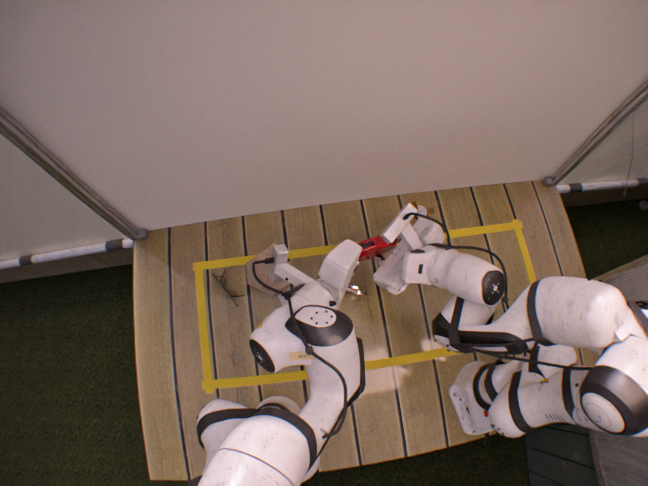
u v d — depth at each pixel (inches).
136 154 30.83
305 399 39.83
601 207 81.93
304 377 40.61
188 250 45.51
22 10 15.44
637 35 22.55
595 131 36.12
